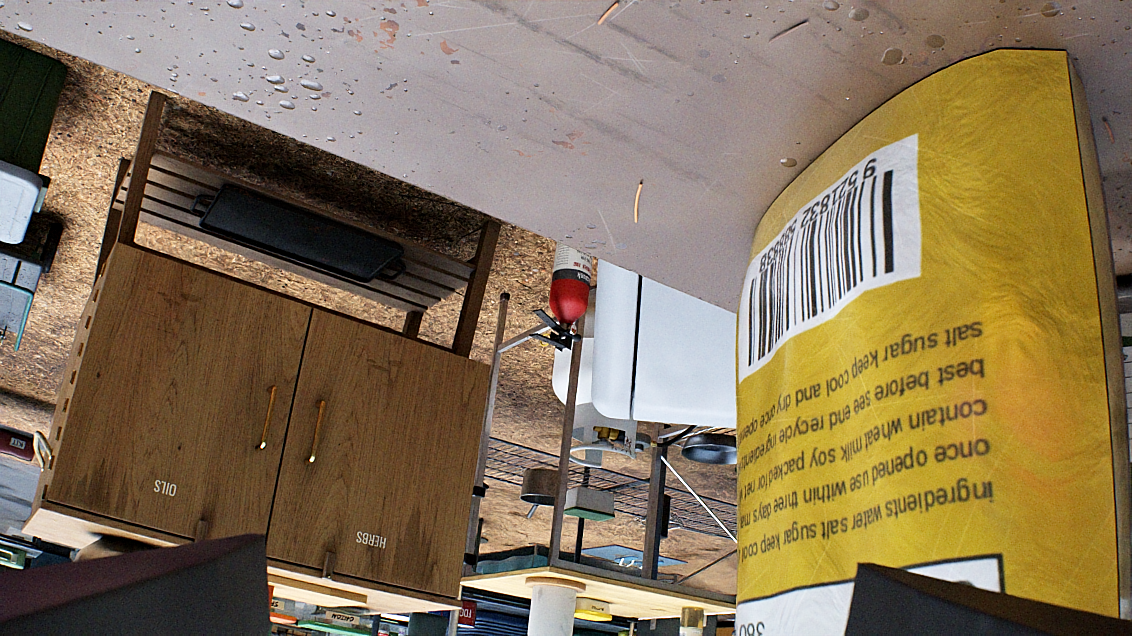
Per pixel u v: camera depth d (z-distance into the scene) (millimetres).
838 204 315
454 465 2194
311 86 344
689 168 367
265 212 2310
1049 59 276
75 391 1791
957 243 269
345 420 2083
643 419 1062
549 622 2319
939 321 265
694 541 5899
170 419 1881
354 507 2043
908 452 260
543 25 302
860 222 296
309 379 2063
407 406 2170
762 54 302
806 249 327
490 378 2845
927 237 279
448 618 3395
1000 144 268
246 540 90
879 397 275
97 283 2057
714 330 1012
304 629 14996
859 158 313
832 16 282
